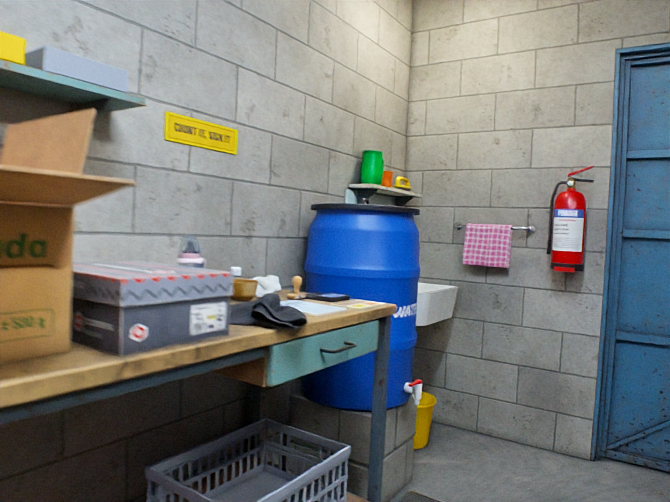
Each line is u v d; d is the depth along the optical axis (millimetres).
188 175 1671
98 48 1378
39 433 1299
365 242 1889
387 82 2777
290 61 2074
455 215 2850
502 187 2702
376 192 2718
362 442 1887
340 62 2381
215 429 1836
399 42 2871
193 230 1702
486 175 2750
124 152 1468
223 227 1817
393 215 1940
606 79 2415
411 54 3001
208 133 1727
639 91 2421
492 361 2730
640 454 2412
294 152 2132
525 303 2633
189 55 1642
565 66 2520
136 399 1547
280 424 1745
